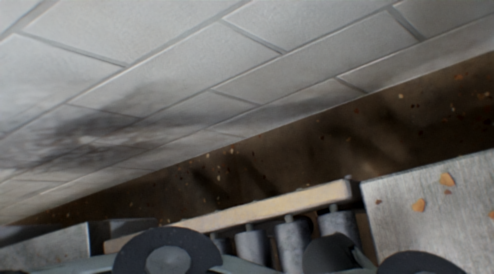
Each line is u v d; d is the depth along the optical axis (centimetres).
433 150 112.5
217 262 6.9
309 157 131.7
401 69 109.2
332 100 123.3
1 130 102.7
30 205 189.0
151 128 119.6
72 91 89.3
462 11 85.4
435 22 87.8
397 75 112.7
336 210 60.8
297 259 61.3
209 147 148.5
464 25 91.9
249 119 126.8
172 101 103.3
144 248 7.0
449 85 112.0
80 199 191.1
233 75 95.2
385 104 120.6
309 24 79.5
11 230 132.7
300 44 86.5
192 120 119.1
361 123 123.8
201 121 121.2
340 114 127.6
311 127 132.4
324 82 108.9
